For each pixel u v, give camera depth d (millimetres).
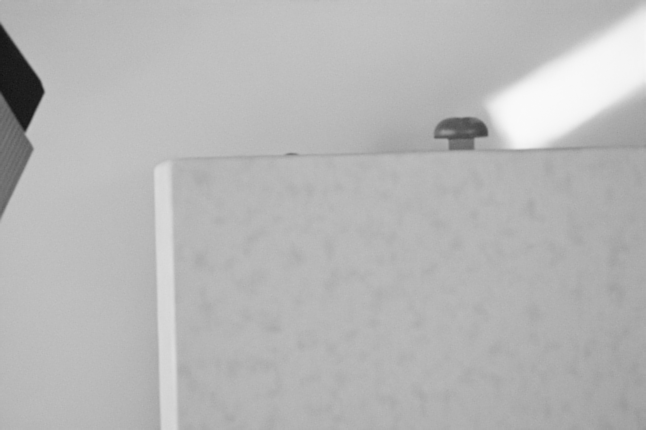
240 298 163
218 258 163
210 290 163
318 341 164
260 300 163
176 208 162
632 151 170
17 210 178
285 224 164
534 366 168
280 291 164
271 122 182
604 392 169
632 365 169
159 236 170
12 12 177
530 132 186
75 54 179
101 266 179
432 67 185
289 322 164
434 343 166
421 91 185
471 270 167
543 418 168
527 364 168
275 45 182
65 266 178
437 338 166
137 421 179
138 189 180
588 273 169
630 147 170
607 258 169
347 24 183
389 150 184
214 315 163
